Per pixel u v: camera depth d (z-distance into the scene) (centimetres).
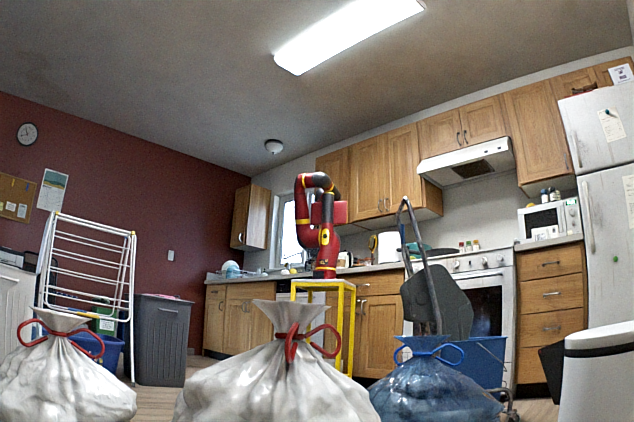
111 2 208.7
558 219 188.3
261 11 231.9
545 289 173.0
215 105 353.0
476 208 280.0
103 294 357.1
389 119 363.0
